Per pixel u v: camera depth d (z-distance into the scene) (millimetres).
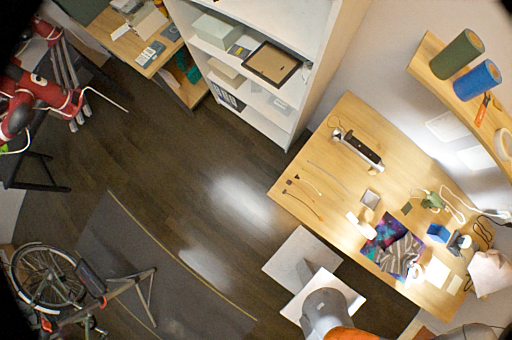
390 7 452
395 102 791
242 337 1447
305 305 850
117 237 1548
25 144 893
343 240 840
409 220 852
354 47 692
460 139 661
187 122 1697
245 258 1549
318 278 896
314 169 881
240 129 1690
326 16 544
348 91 935
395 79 688
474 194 820
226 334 1449
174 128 1689
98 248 1527
